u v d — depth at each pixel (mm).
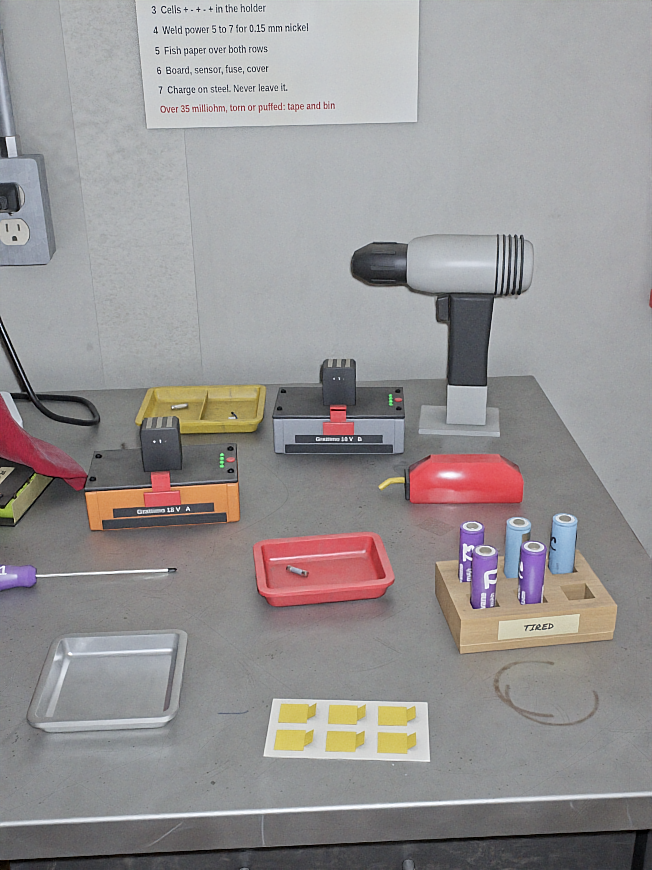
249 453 1053
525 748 645
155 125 1121
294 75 1106
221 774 629
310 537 853
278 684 708
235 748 650
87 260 1183
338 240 1186
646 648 738
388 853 679
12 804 610
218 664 730
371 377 1259
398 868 685
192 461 936
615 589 809
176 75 1100
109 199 1155
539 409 1145
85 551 878
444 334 1240
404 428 1034
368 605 795
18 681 717
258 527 911
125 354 1232
